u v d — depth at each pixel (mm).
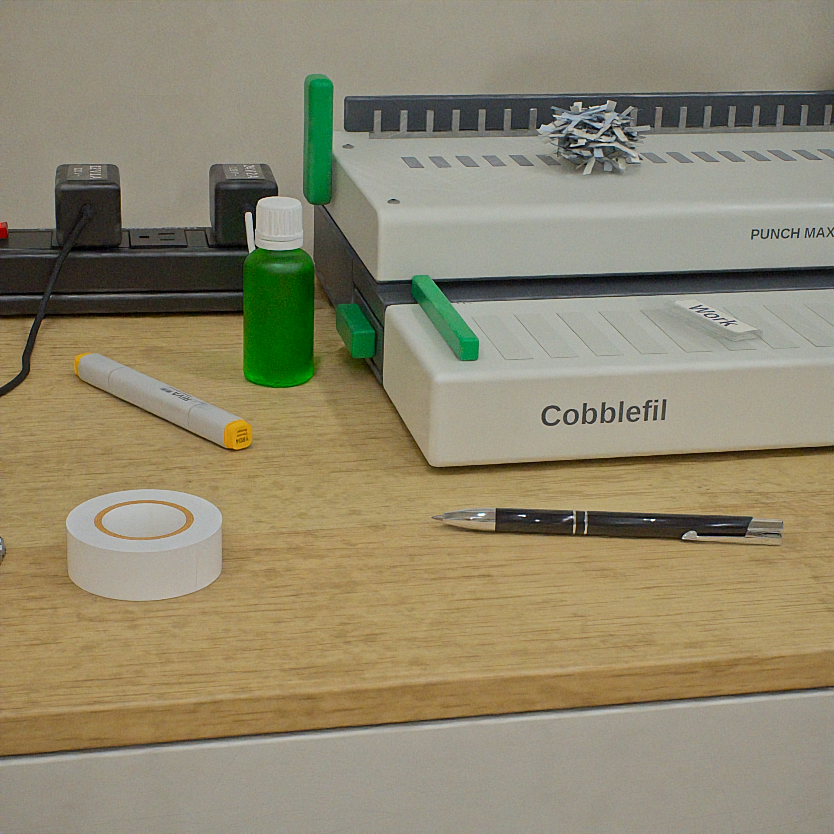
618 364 784
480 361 781
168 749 607
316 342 941
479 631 653
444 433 773
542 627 657
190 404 817
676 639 652
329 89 936
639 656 639
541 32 1074
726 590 690
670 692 642
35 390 863
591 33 1081
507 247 874
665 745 649
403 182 907
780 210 899
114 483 764
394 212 859
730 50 1103
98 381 861
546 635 651
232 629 648
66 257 942
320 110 939
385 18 1052
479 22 1064
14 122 1027
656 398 789
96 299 958
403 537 724
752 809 667
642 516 728
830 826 677
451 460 778
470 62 1071
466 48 1068
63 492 754
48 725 594
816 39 1113
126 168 1050
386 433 827
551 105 1028
